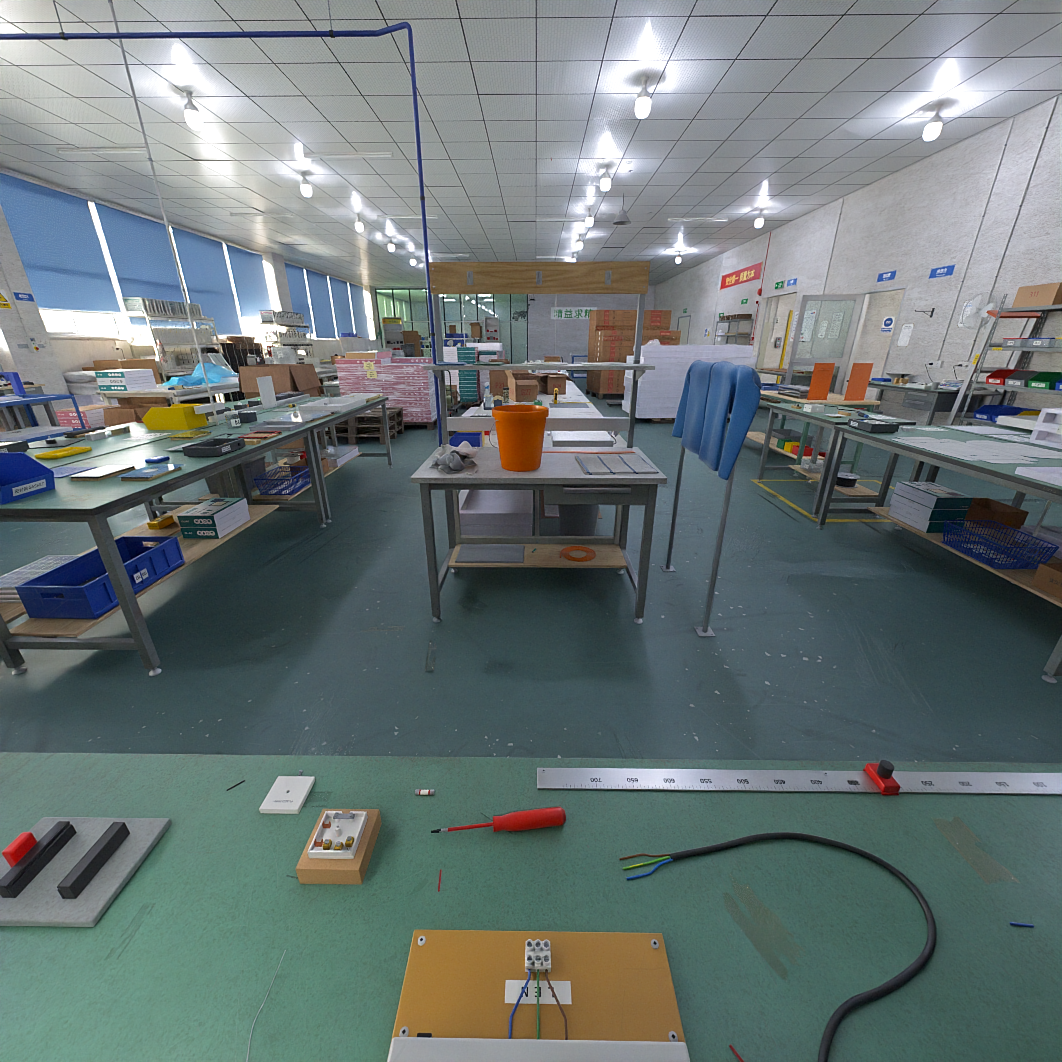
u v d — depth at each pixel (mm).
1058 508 3943
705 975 435
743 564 2959
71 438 2856
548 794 609
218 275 11152
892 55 4075
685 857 533
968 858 533
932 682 1935
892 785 604
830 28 3725
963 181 5825
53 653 2120
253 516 3254
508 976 427
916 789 612
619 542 2781
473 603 2521
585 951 444
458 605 2502
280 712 1781
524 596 2590
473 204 8493
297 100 4824
